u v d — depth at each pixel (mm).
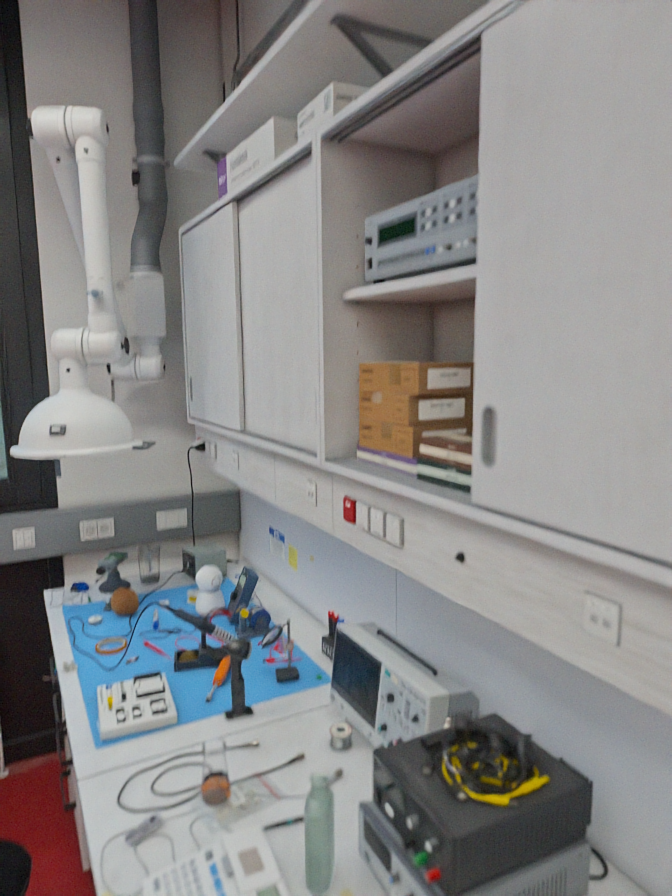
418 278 1148
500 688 1280
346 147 1367
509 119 861
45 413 1910
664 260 678
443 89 1108
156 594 2288
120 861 1080
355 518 1386
